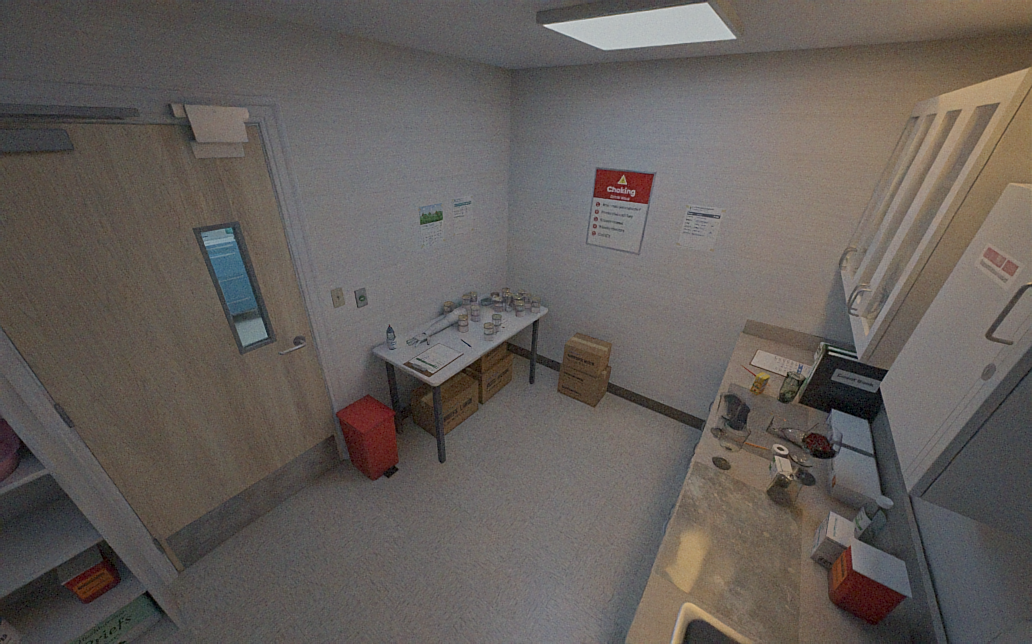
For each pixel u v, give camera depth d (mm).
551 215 2998
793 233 2124
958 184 923
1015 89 818
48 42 1119
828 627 996
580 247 2952
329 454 2464
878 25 1404
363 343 2412
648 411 3104
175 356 1616
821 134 1905
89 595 1407
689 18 1237
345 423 2304
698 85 2127
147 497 1693
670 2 1116
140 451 1618
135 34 1251
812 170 1976
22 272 1212
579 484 2452
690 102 2179
